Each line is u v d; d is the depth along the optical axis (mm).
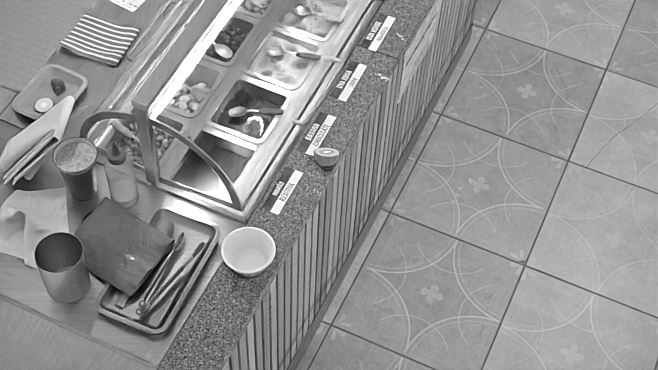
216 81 2656
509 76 3873
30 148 2384
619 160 3648
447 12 3363
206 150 2658
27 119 2581
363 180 3106
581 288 3348
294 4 2855
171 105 2708
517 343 3231
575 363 3193
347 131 2557
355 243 3324
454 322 3272
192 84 2762
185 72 2381
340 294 3329
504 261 3404
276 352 2854
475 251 3425
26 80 3842
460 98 3809
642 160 3648
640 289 3346
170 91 2348
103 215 2361
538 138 3703
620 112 3774
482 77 3869
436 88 3687
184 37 2338
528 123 3743
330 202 2799
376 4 2820
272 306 2622
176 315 2264
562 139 3702
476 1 3802
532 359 3199
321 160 2459
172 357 2200
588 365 3189
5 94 3811
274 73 2695
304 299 2942
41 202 2433
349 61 2692
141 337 2232
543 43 3971
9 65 3885
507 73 3881
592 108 3785
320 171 2486
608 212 3519
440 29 3354
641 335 3250
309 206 2427
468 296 3327
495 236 3460
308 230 2683
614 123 3744
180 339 2225
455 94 3820
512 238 3456
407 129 3456
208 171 2620
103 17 2786
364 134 2882
